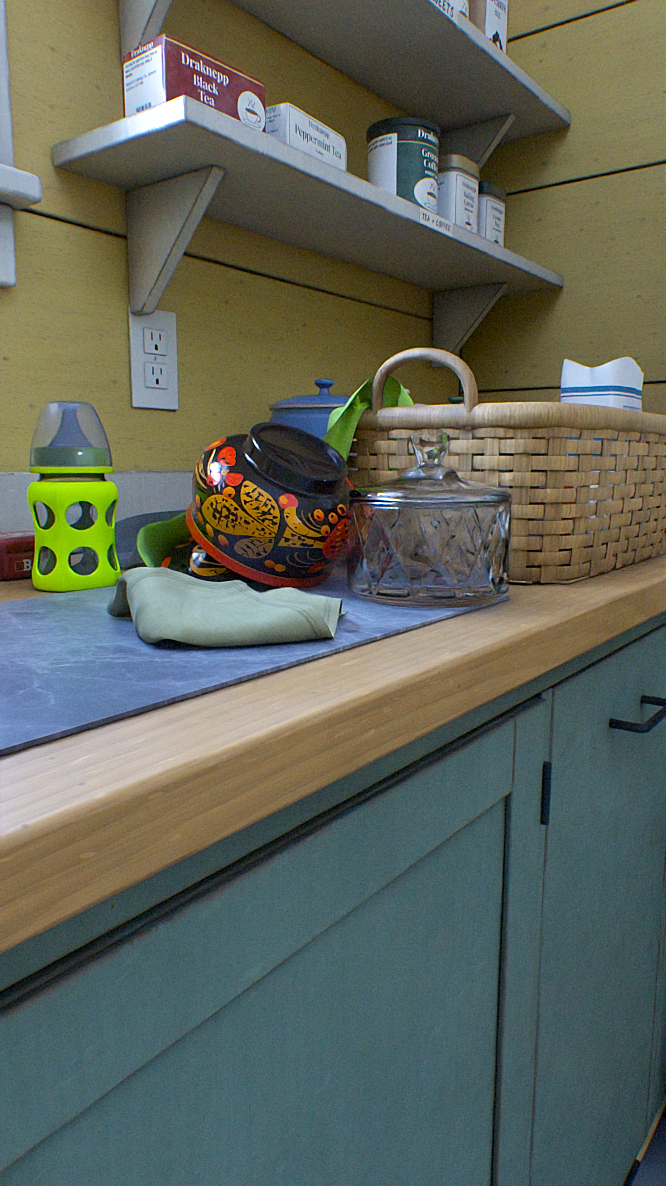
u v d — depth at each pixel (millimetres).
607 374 846
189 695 354
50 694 350
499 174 1447
